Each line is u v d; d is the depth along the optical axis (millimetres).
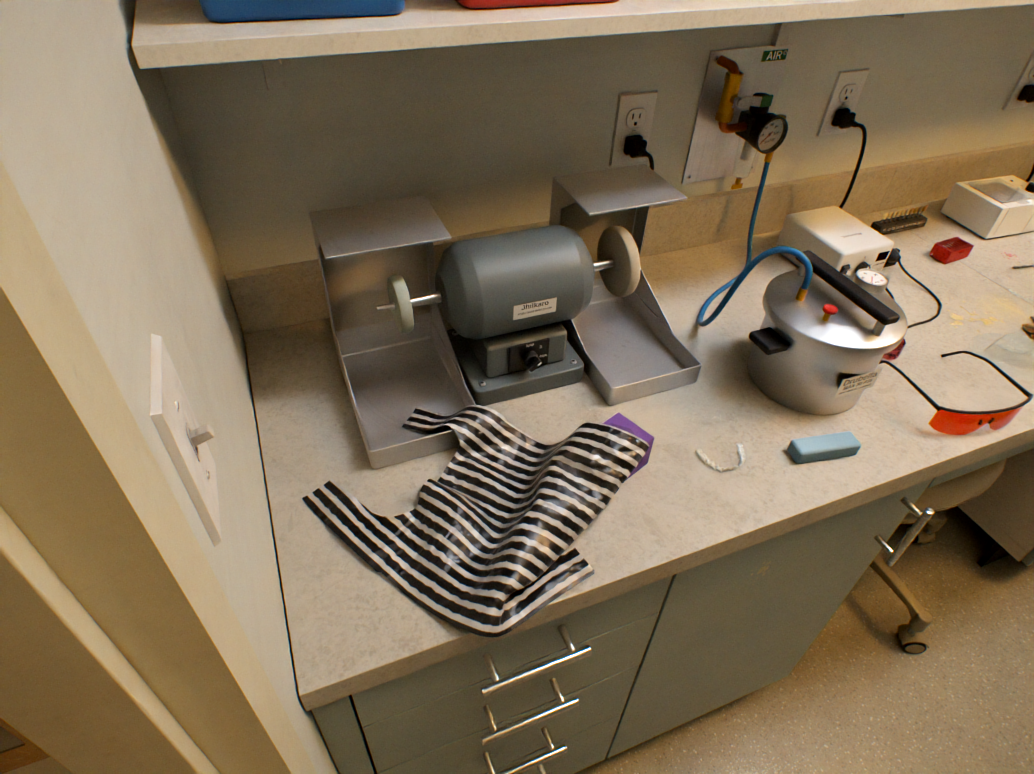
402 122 900
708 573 851
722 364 989
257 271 950
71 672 282
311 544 726
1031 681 1516
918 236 1316
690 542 747
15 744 327
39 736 302
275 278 958
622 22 671
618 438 747
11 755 329
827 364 851
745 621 1041
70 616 265
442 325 927
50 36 309
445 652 662
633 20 674
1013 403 948
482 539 729
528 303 820
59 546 255
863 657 1543
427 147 937
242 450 653
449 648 659
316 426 861
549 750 971
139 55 533
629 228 1018
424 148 936
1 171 207
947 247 1265
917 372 992
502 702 866
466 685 786
